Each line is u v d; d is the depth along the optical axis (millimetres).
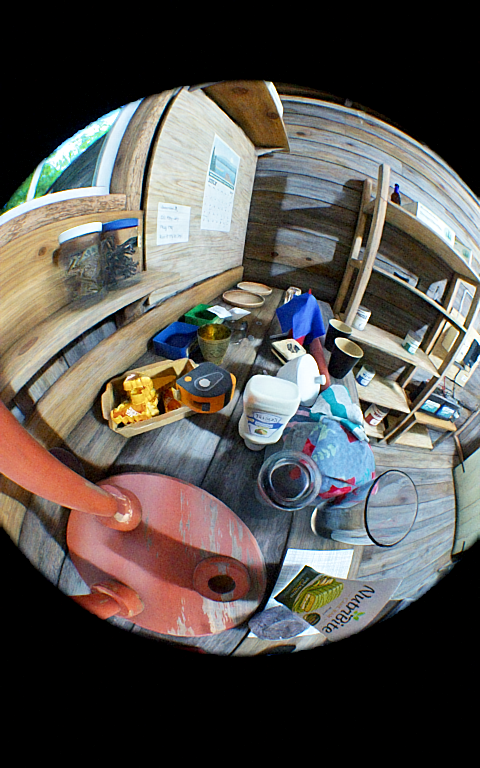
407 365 1100
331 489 198
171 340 517
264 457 289
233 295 862
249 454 293
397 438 1150
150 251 343
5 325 77
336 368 455
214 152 289
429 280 668
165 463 256
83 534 97
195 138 185
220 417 344
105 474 211
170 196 293
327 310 930
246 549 148
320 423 263
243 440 313
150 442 279
